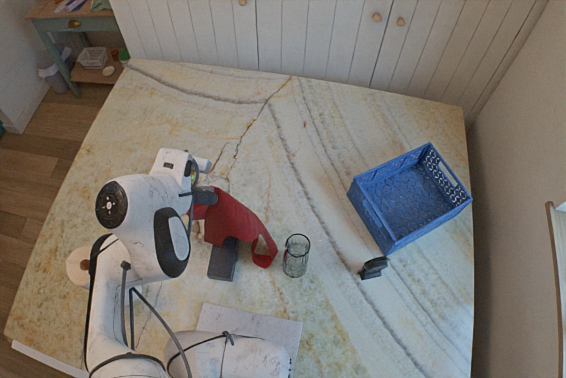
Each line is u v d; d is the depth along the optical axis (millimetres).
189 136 1368
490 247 1349
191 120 1406
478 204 1526
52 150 2204
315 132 1377
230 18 1419
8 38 1953
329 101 1454
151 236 519
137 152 1333
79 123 2312
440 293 1076
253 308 1062
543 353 855
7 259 1825
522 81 1228
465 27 1233
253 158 1320
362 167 1303
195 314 1050
